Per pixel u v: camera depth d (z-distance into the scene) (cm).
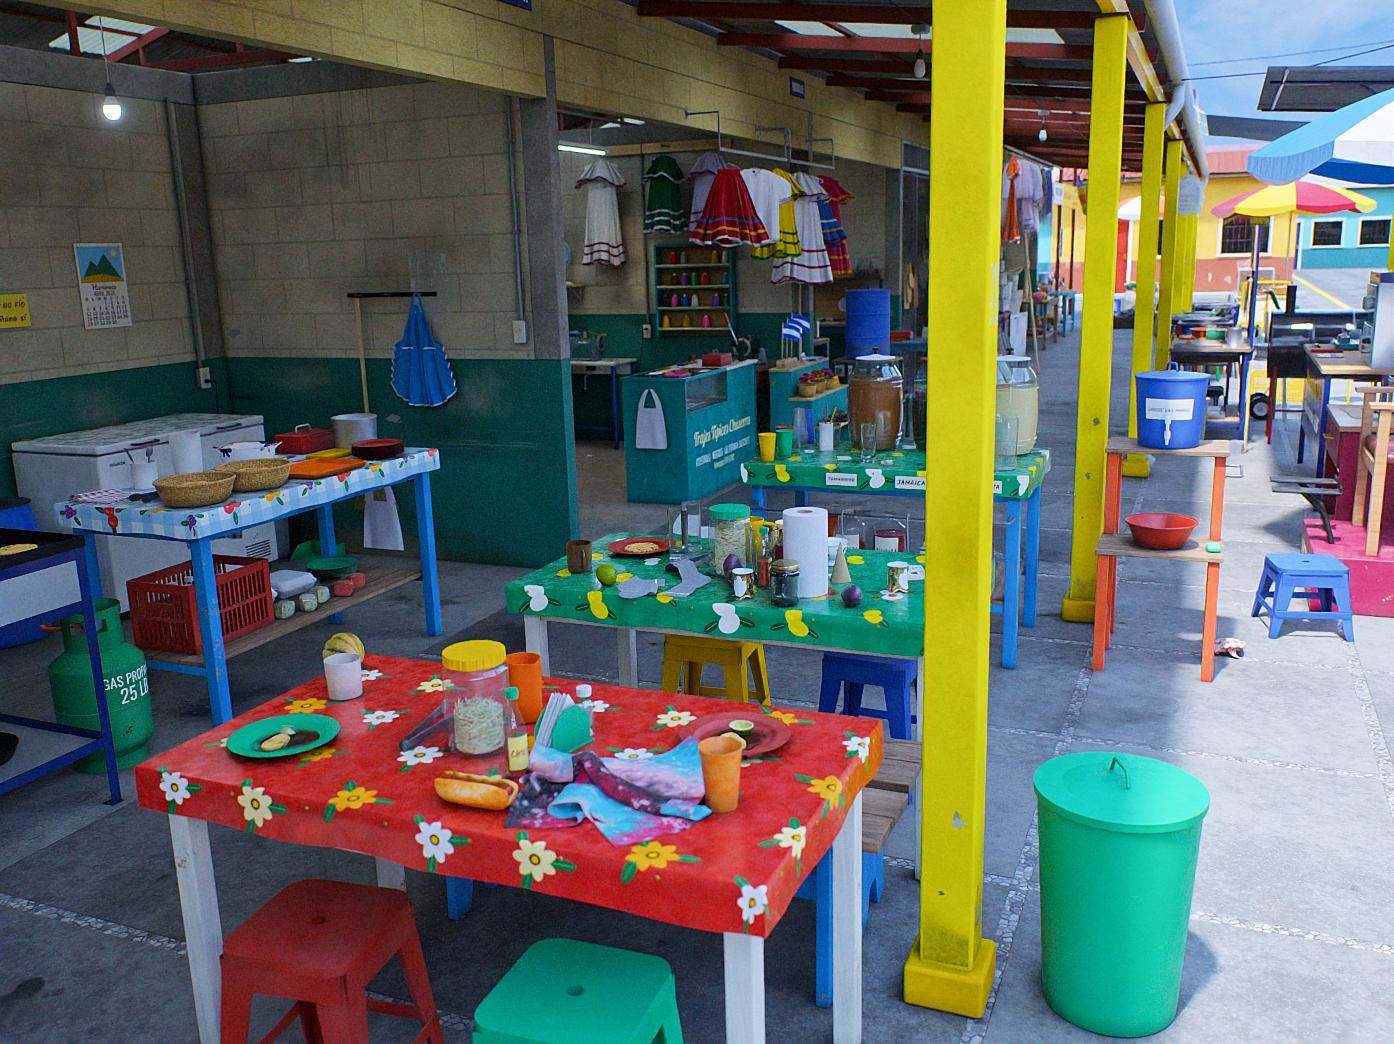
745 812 205.4
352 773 225.9
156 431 607.1
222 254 696.1
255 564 460.6
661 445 801.0
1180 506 759.1
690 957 291.5
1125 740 409.1
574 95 617.4
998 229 237.7
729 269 1005.6
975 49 223.4
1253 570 610.2
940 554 247.4
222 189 685.7
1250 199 1731.2
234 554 645.2
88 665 399.2
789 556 329.2
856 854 244.4
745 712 244.9
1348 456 600.9
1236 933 294.4
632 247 1047.4
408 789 218.3
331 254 665.2
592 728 243.7
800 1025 264.7
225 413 714.7
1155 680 463.5
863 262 1280.4
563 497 639.5
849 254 1284.5
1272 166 559.1
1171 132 1044.2
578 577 357.7
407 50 490.5
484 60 541.3
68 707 400.0
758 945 190.4
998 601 477.0
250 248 687.0
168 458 600.2
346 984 217.0
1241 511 740.3
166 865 344.2
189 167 678.5
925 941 268.4
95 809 381.2
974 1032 261.0
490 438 649.9
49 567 357.2
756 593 335.4
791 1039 260.1
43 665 521.7
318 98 646.2
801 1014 268.5
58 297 607.0
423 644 534.1
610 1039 193.7
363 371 667.1
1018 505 465.0
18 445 581.1
